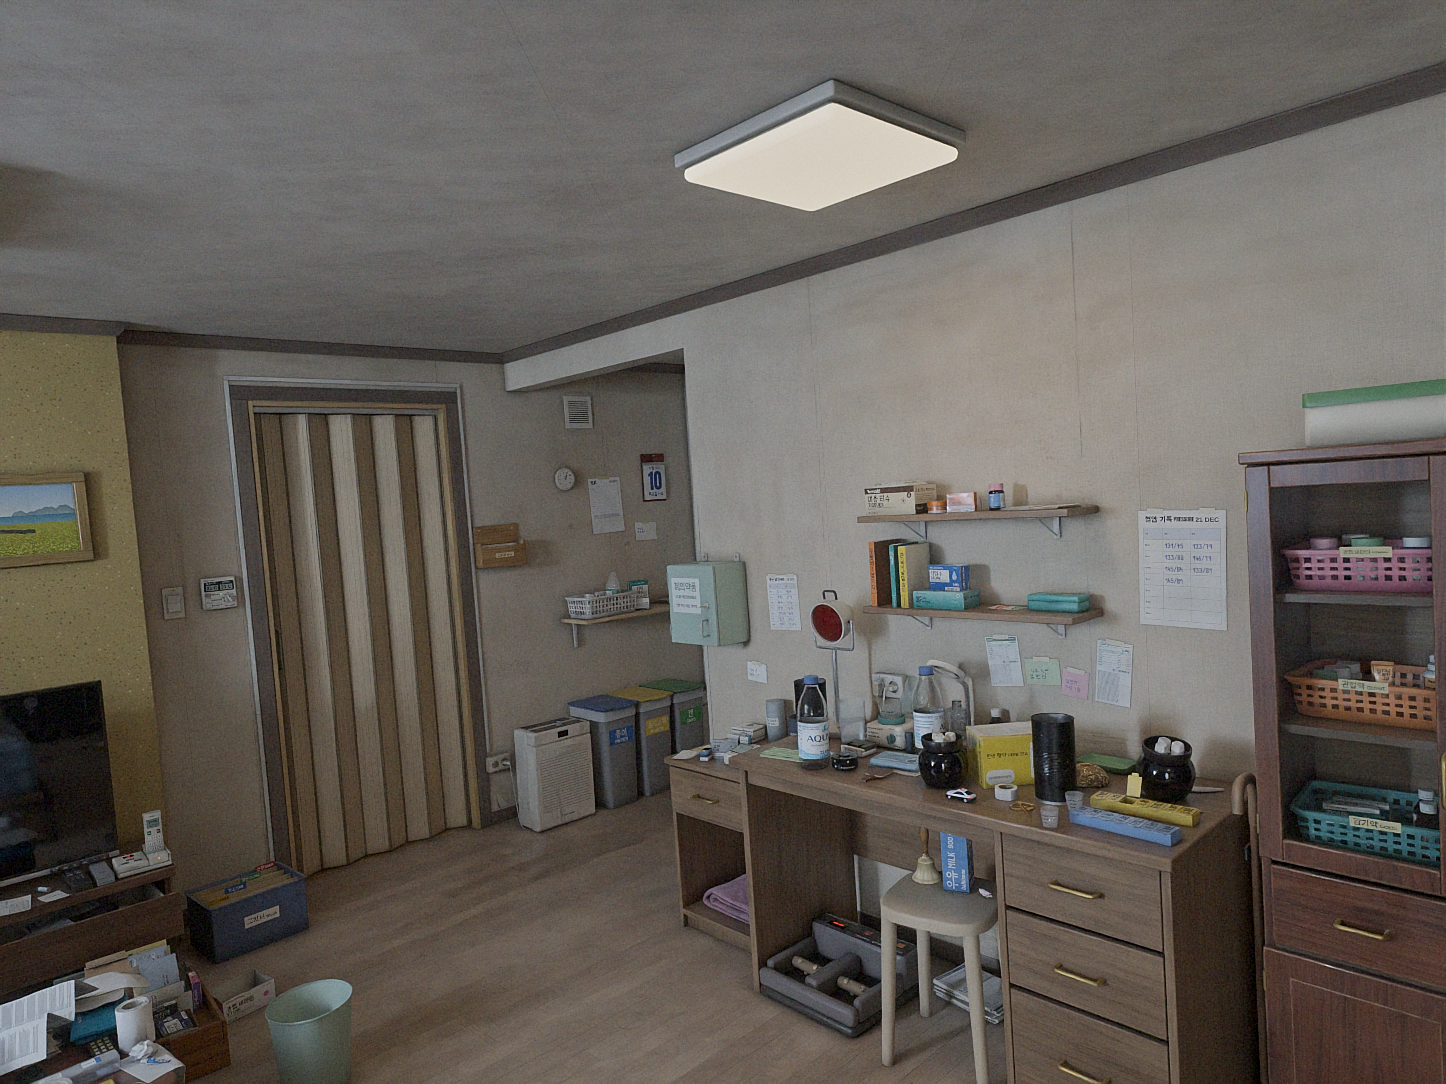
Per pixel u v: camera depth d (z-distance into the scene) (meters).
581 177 2.175
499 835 4.385
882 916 2.444
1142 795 2.252
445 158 2.003
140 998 2.236
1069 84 1.842
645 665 5.209
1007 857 2.181
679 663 5.382
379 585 4.255
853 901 3.167
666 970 3.029
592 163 2.090
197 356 3.669
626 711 4.679
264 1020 2.898
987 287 2.669
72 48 1.456
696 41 1.563
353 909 3.671
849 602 3.140
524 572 4.677
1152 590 2.404
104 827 3.103
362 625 4.184
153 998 2.757
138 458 3.529
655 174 2.188
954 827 2.295
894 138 1.898
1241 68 1.825
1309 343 2.106
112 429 3.345
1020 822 2.130
